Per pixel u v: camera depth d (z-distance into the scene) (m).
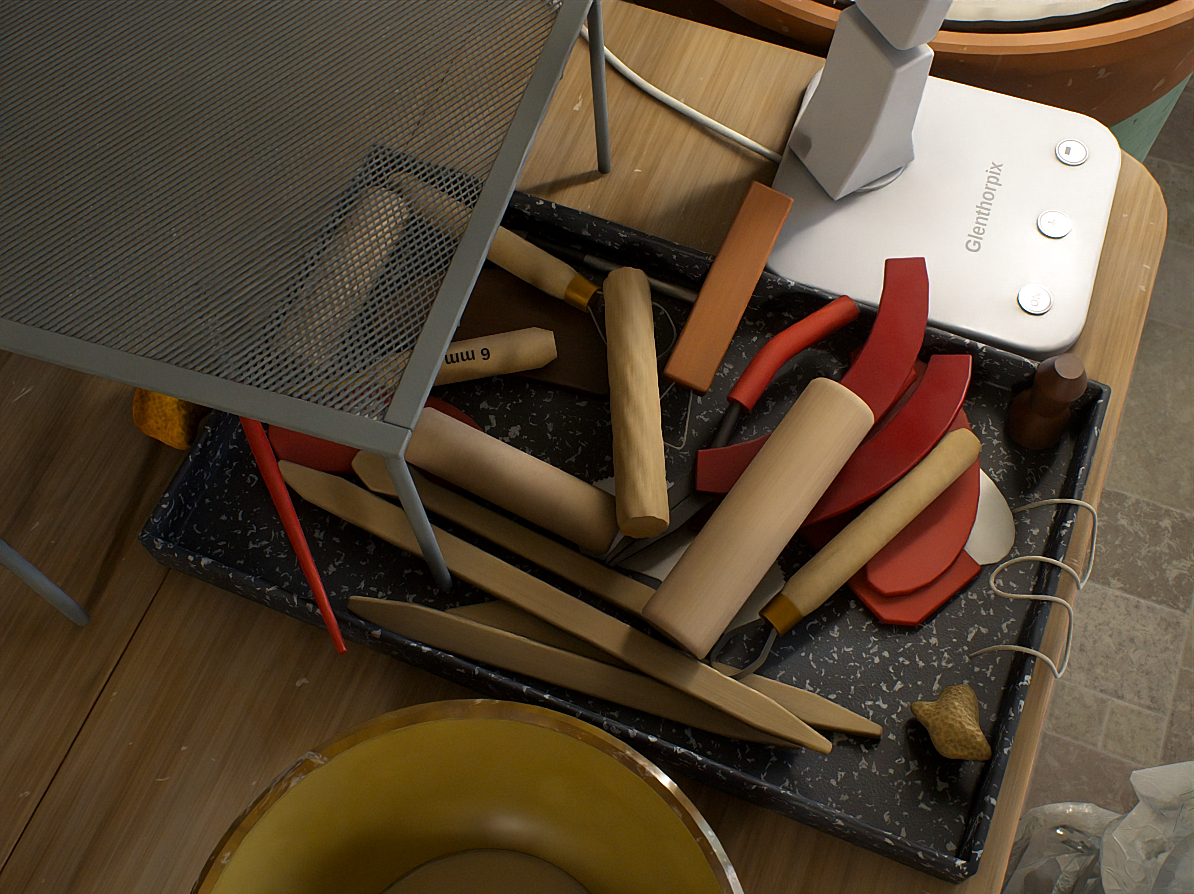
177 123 0.517
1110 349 0.629
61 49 0.535
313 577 0.551
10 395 0.628
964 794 0.538
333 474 0.601
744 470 0.575
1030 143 0.665
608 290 0.614
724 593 0.536
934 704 0.541
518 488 0.568
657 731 0.551
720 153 0.682
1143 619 1.070
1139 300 0.640
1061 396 0.562
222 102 0.522
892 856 0.525
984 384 0.618
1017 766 0.546
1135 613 1.072
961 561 0.575
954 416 0.578
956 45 0.693
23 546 0.595
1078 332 0.619
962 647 0.564
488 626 0.561
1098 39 0.694
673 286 0.636
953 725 0.528
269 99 0.522
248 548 0.589
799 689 0.552
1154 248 0.653
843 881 0.528
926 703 0.543
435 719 0.462
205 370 0.468
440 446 0.571
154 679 0.568
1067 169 0.658
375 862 0.497
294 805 0.459
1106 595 1.079
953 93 0.680
